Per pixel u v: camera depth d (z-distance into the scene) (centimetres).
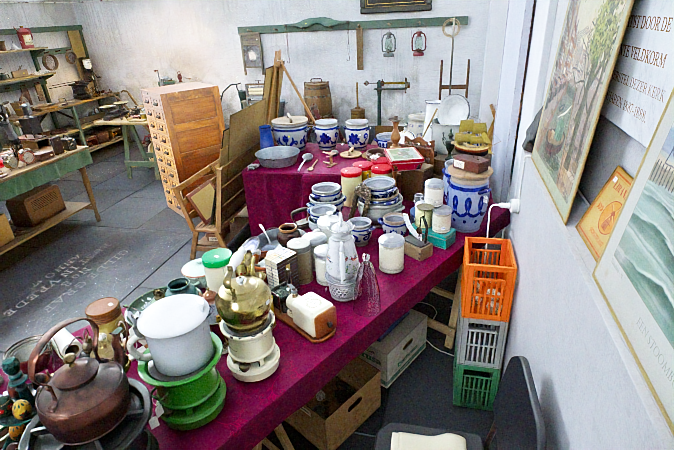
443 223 205.9
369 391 208.9
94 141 670.6
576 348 103.5
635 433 71.6
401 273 192.1
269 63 625.3
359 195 227.1
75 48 651.9
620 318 85.6
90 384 95.9
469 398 221.5
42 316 304.9
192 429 124.4
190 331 111.4
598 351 89.7
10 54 565.4
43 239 415.2
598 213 114.7
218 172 320.9
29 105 551.7
